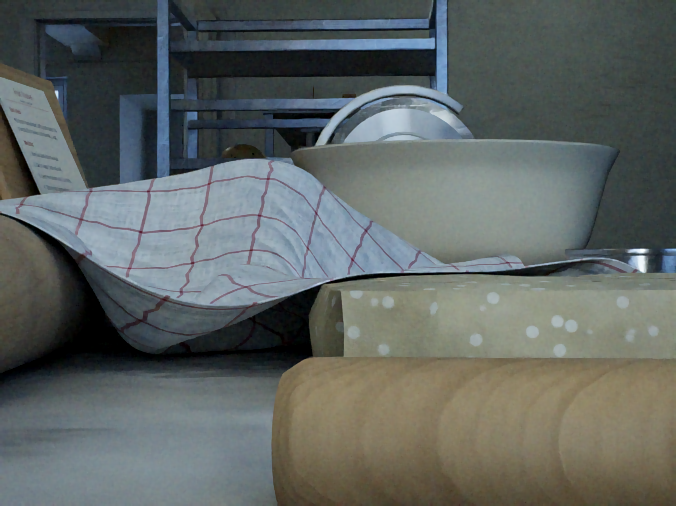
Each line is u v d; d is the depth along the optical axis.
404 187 1.298
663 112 6.841
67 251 0.598
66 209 0.821
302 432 0.215
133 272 0.797
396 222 1.309
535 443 0.209
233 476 0.281
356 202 1.326
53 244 0.572
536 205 1.307
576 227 1.346
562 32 6.857
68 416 0.395
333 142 1.857
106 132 11.438
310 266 0.818
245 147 3.295
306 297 0.782
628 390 0.210
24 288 0.470
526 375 0.215
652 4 6.844
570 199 1.328
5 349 0.460
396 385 0.216
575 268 0.674
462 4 6.872
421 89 1.856
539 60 6.859
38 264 0.509
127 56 11.435
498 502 0.212
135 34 11.434
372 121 1.855
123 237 0.819
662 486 0.207
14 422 0.381
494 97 6.865
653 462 0.207
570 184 1.322
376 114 1.855
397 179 1.298
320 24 3.672
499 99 6.865
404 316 0.418
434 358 0.223
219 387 0.488
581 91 6.853
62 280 0.554
